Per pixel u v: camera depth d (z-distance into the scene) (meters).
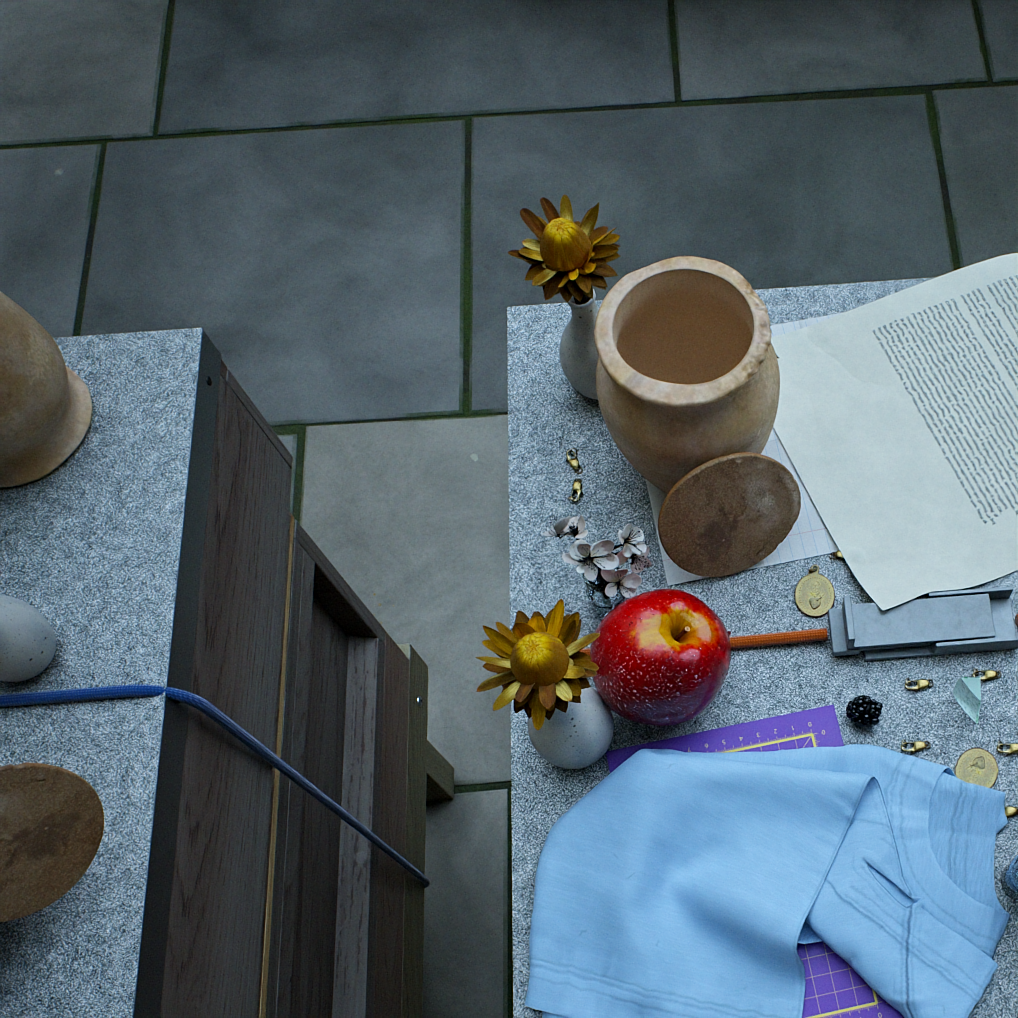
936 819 0.605
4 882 0.540
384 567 1.619
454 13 1.985
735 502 0.620
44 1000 0.578
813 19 1.984
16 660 0.609
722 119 1.906
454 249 1.812
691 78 1.936
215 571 0.712
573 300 0.637
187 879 0.645
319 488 1.663
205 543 0.701
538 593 0.656
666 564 0.662
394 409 1.710
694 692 0.580
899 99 1.923
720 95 1.925
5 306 0.621
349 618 1.047
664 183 1.859
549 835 0.593
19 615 0.607
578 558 0.591
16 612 0.606
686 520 0.617
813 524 0.672
